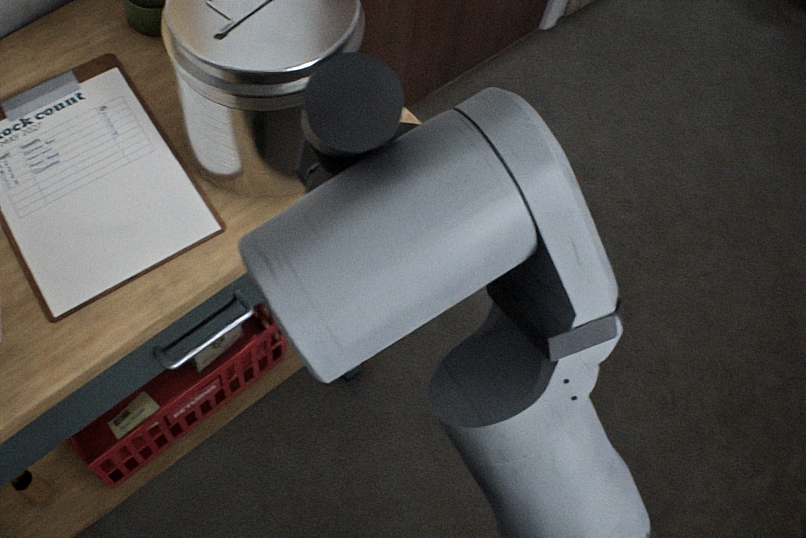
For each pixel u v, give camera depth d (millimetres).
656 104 2228
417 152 284
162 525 1544
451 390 346
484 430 319
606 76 2254
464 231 277
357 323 278
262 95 743
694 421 1781
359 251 274
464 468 1673
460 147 280
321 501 1607
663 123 2197
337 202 282
